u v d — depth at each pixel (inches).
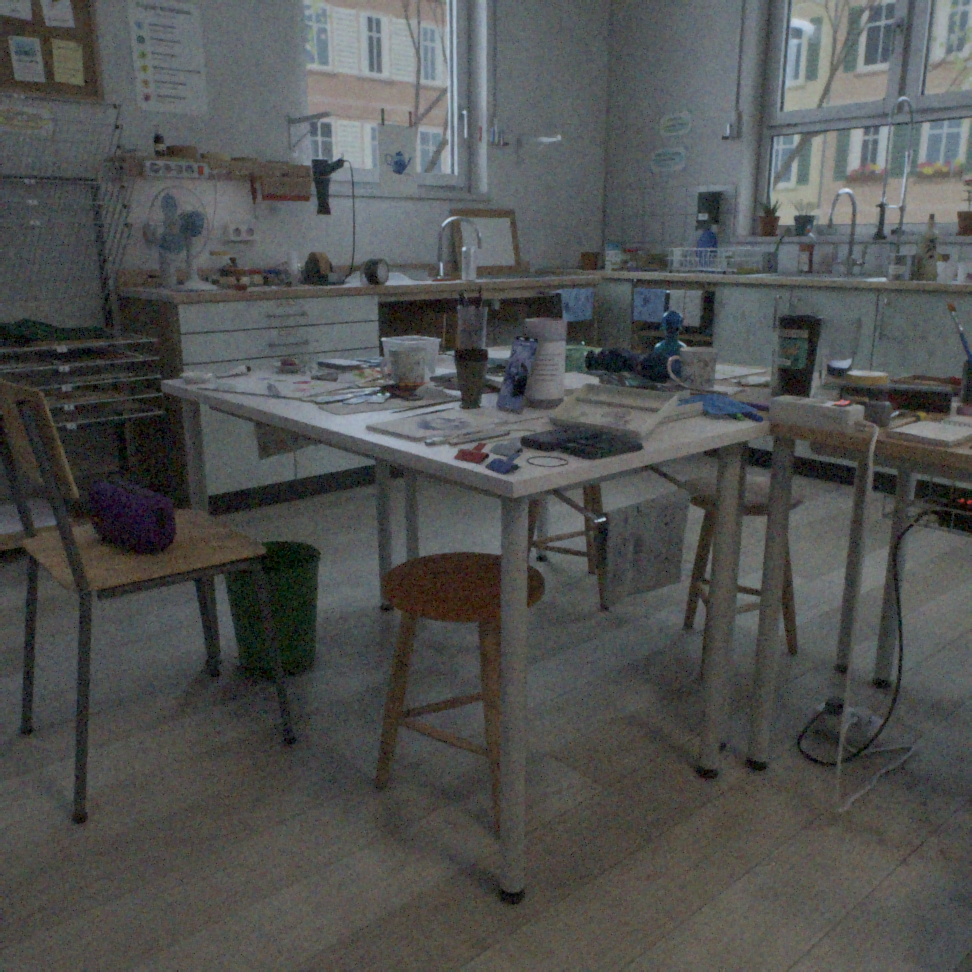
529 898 59.58
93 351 135.64
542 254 204.81
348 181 174.14
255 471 142.97
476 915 58.09
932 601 108.31
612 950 55.22
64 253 139.21
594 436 59.24
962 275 140.39
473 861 63.14
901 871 62.07
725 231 191.26
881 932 56.61
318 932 56.69
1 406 68.80
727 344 170.57
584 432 59.18
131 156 134.68
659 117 199.19
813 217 178.14
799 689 87.19
